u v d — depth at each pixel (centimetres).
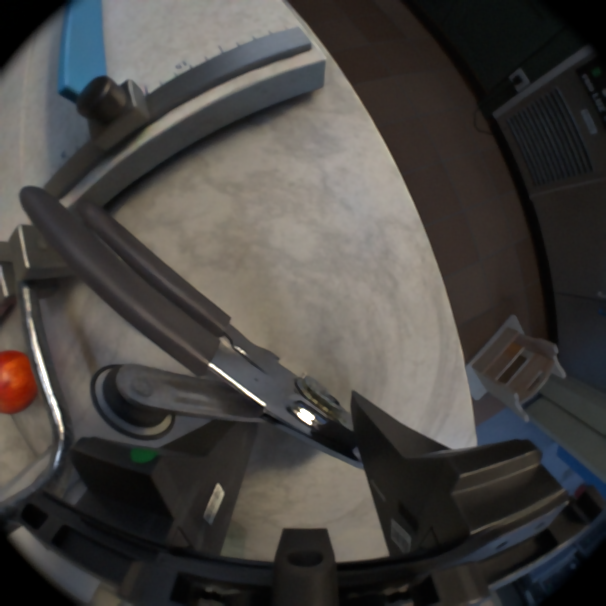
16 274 8.8
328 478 17.3
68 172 10.0
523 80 55.2
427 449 6.3
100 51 8.3
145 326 7.1
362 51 87.2
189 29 9.2
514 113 70.0
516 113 68.9
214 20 9.1
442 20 66.7
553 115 52.1
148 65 9.6
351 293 15.1
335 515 18.1
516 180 94.8
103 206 14.2
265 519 18.3
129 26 8.8
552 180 69.8
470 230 100.7
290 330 15.4
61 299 15.3
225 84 10.0
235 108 11.6
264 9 9.0
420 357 15.7
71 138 10.2
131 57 9.4
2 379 11.5
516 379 88.5
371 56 87.7
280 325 15.4
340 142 13.7
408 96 91.2
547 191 75.2
